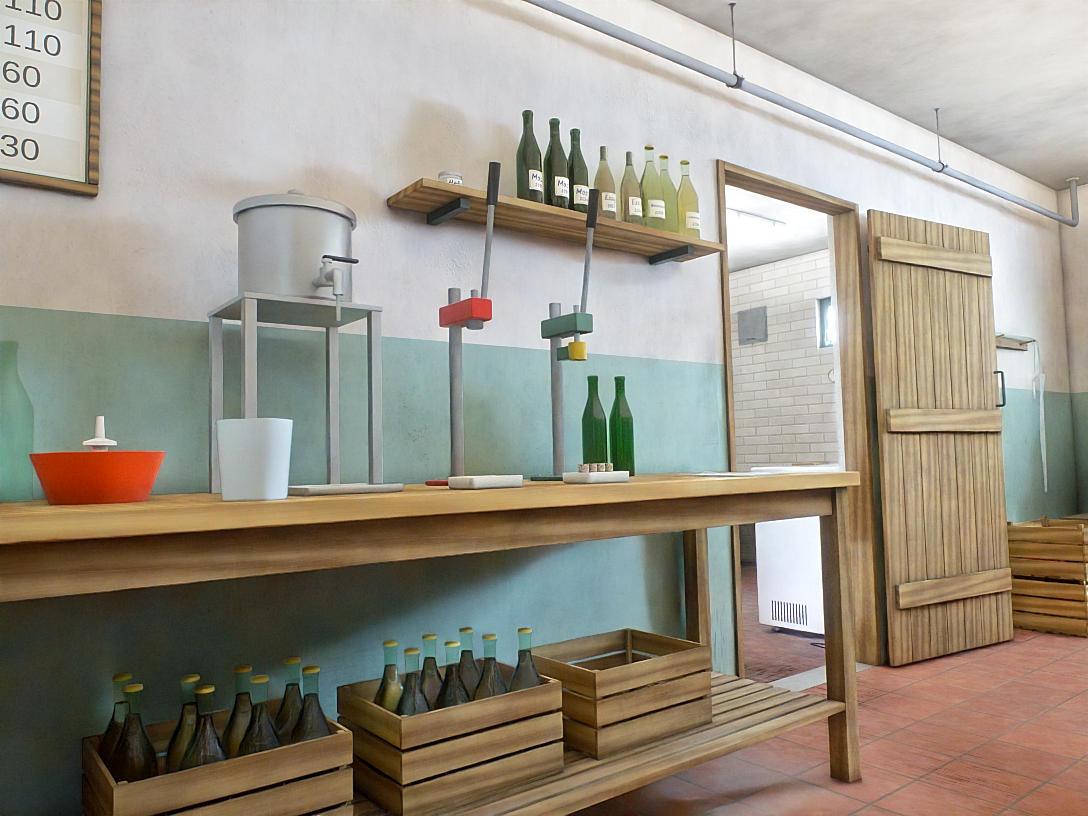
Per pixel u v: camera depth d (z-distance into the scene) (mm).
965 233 3831
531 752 1734
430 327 2199
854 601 3515
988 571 3705
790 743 2538
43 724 1594
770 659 3590
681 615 2725
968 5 2913
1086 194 4924
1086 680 3130
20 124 1627
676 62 2674
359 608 2019
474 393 2273
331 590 1978
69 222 1681
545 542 1645
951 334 3720
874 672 3331
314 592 1951
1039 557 3998
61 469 1298
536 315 2428
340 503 1333
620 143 2696
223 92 1896
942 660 3492
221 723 1634
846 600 2264
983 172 4413
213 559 1247
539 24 2512
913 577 3467
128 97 1767
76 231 1688
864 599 3478
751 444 6892
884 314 3491
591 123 2621
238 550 1271
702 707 2070
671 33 2893
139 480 1365
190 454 1798
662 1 2846
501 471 2312
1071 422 4947
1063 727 2611
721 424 2918
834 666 2260
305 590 1938
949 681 3171
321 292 1675
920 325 3610
